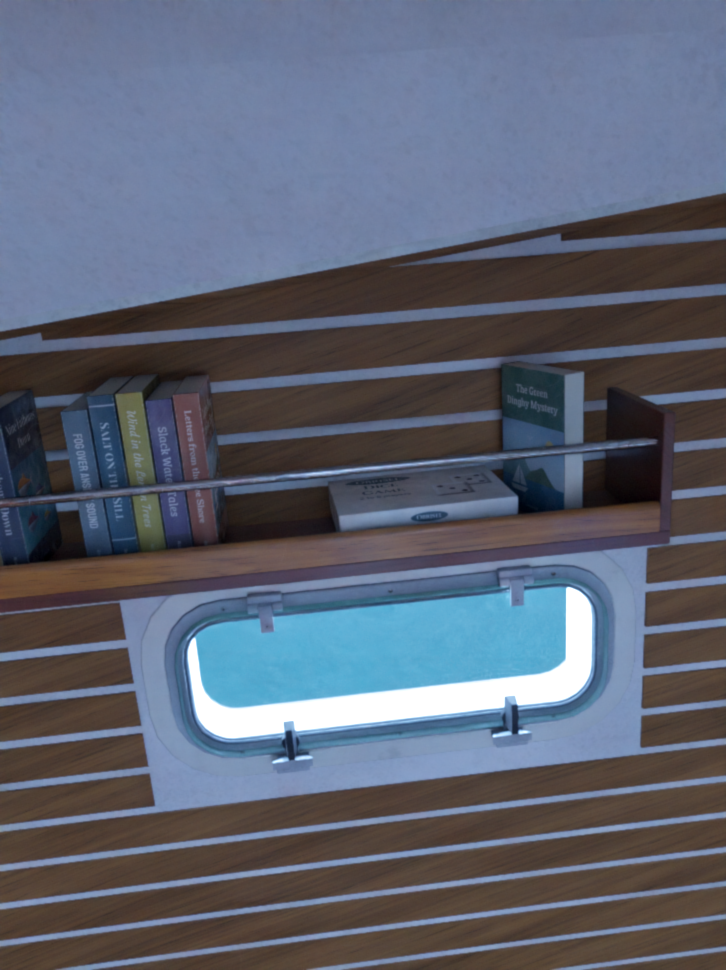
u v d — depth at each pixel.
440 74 0.441
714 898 1.123
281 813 1.020
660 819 1.075
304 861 1.044
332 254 0.510
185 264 0.498
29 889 1.019
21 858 1.005
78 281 0.494
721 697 1.027
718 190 0.520
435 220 0.505
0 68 0.404
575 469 0.808
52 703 0.947
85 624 0.921
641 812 1.069
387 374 0.872
